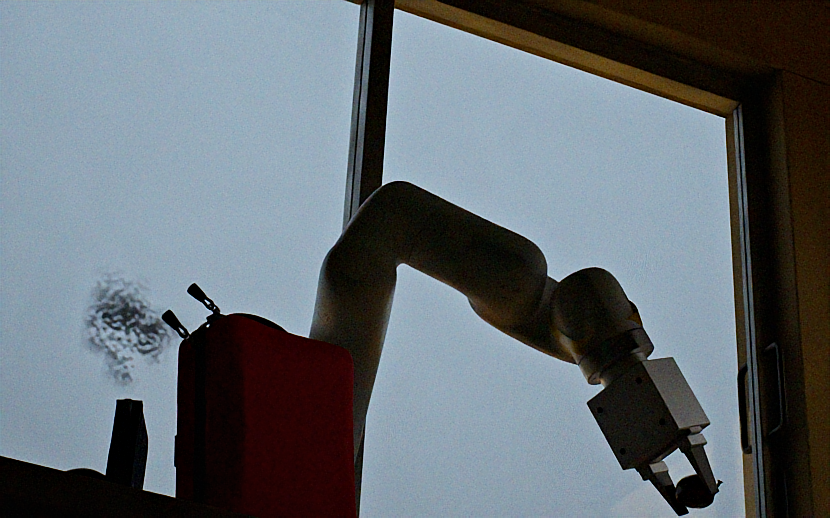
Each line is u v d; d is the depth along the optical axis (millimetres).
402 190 2162
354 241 2120
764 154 2959
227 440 1579
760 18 3032
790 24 3055
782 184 2888
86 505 1438
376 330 2153
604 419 2089
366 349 2171
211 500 1558
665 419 2044
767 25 3031
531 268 2122
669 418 2042
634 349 2088
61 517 1437
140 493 1461
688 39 2950
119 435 1520
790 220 2839
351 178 2661
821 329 2752
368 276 2093
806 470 2619
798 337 2730
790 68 3003
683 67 2990
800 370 2702
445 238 2136
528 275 2119
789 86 2981
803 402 2673
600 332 2094
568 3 2896
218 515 1479
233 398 1598
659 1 2955
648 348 2110
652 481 2071
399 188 2164
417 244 2142
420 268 2157
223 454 1573
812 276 2797
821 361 2721
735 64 2992
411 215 2145
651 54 2968
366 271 2095
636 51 2964
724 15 3001
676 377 2093
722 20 2993
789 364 2730
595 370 2091
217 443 1580
